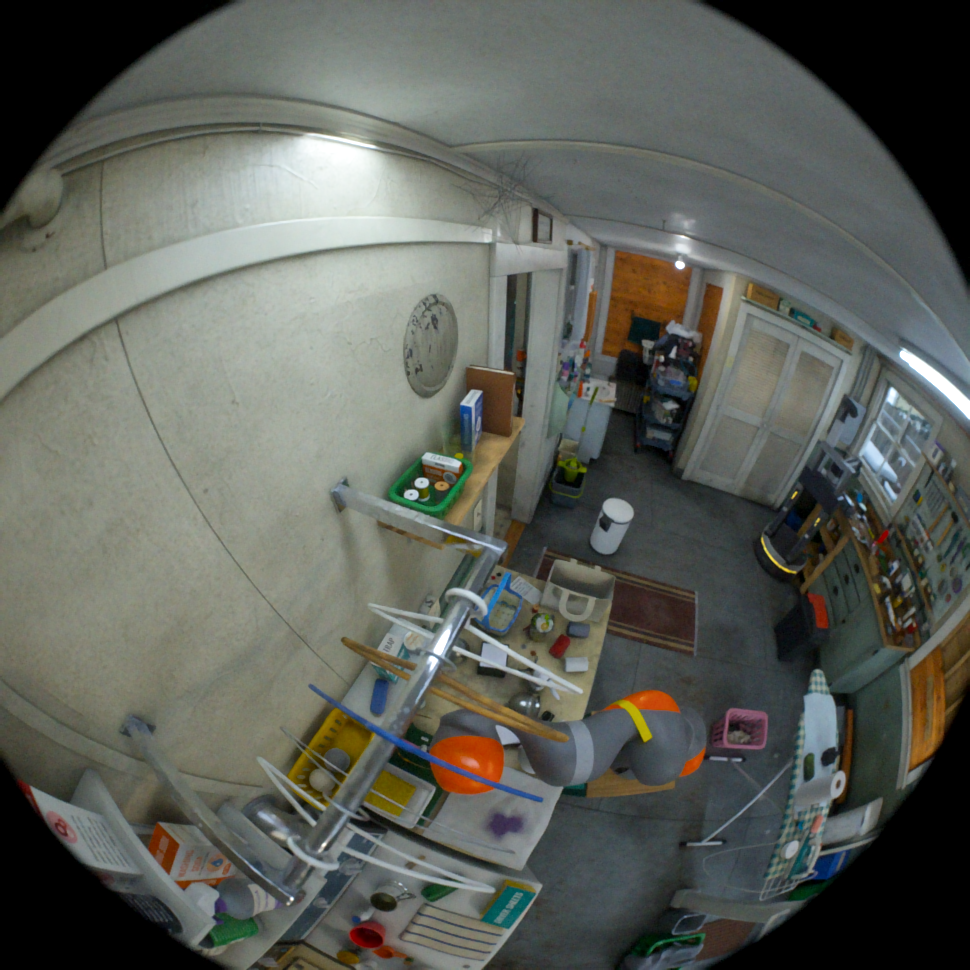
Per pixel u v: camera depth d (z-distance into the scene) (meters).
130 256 0.128
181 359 0.224
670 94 0.111
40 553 0.107
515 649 1.177
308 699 0.545
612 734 0.453
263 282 0.276
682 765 0.397
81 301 0.099
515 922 0.342
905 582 0.790
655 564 2.498
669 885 0.587
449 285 0.632
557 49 0.089
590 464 3.576
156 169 0.095
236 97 0.091
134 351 0.174
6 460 0.067
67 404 0.123
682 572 2.409
